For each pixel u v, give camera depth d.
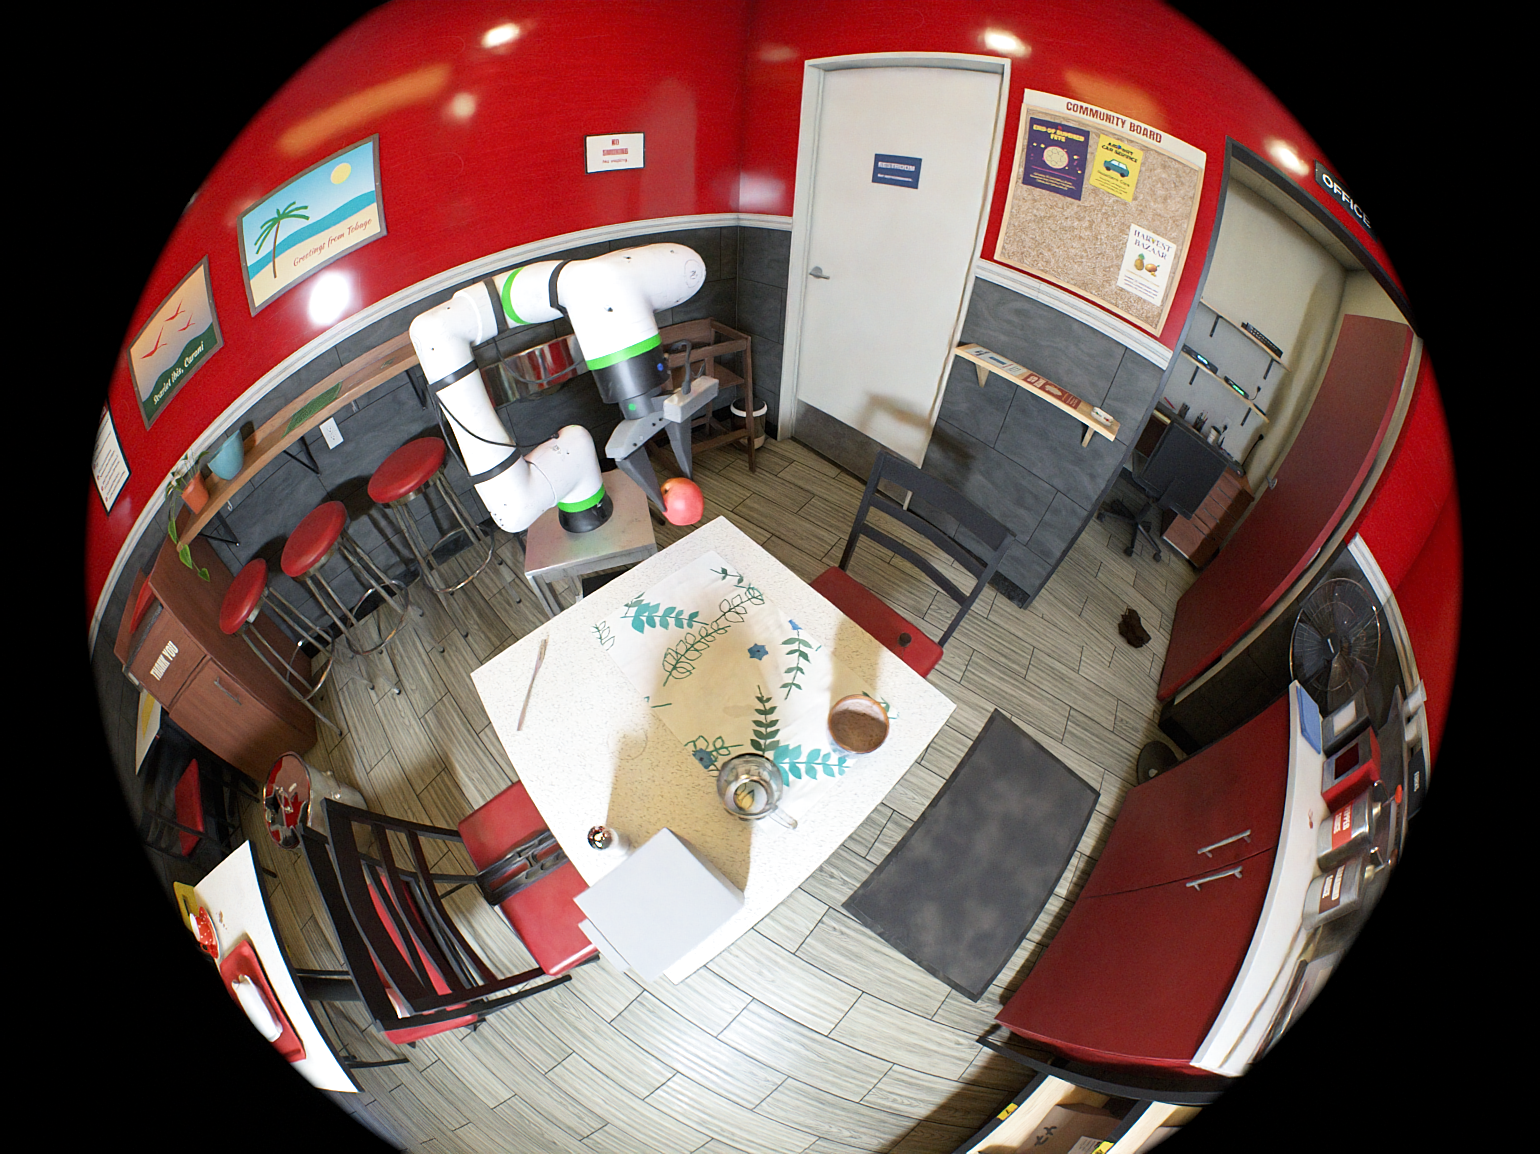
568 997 0.694
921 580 1.802
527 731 0.565
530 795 0.500
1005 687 1.468
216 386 0.398
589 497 0.980
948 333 1.431
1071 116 0.498
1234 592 1.112
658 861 0.323
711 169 1.400
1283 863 0.206
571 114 0.837
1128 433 1.027
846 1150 0.341
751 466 2.201
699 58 0.876
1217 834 0.479
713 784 0.546
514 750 0.541
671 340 1.822
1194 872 0.467
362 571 0.993
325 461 1.001
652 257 0.443
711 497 2.080
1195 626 1.375
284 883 0.507
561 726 0.578
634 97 0.915
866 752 0.503
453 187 0.774
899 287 1.460
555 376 0.611
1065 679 1.487
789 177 1.362
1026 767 1.247
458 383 0.590
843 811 0.528
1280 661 0.738
